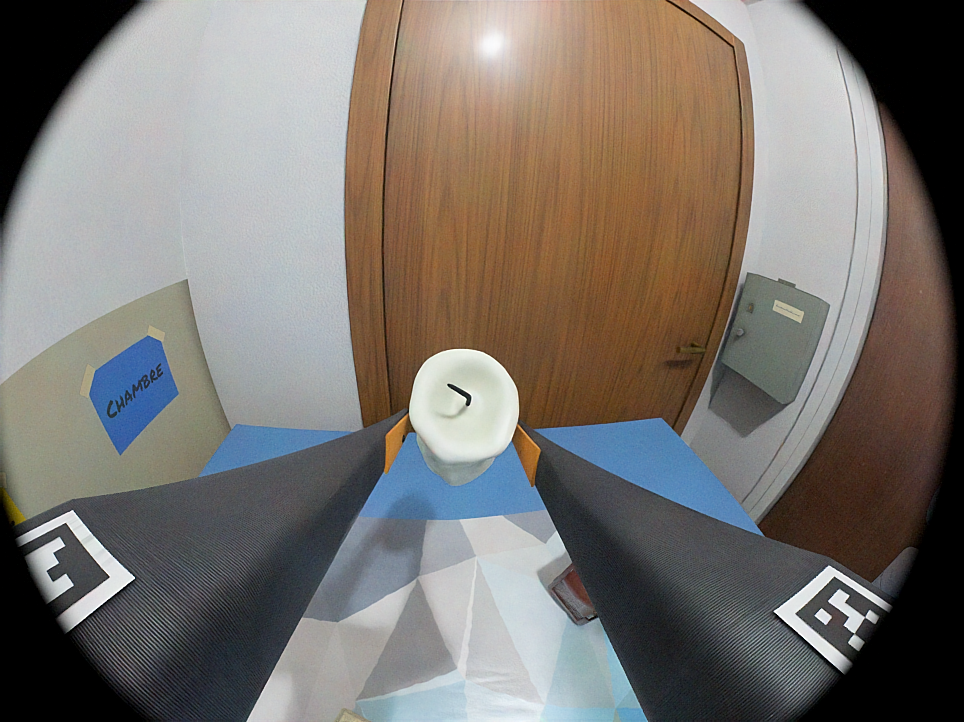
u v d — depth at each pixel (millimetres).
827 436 417
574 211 506
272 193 418
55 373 122
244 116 329
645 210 516
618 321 628
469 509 409
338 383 613
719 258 587
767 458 581
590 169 470
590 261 556
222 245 436
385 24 284
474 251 520
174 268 396
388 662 197
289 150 388
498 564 326
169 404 397
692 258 579
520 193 481
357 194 436
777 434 557
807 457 468
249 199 411
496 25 313
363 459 65
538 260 543
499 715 148
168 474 363
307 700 131
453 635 236
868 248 216
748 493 628
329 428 663
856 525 228
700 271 597
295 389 604
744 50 269
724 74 337
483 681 185
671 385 752
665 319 645
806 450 438
